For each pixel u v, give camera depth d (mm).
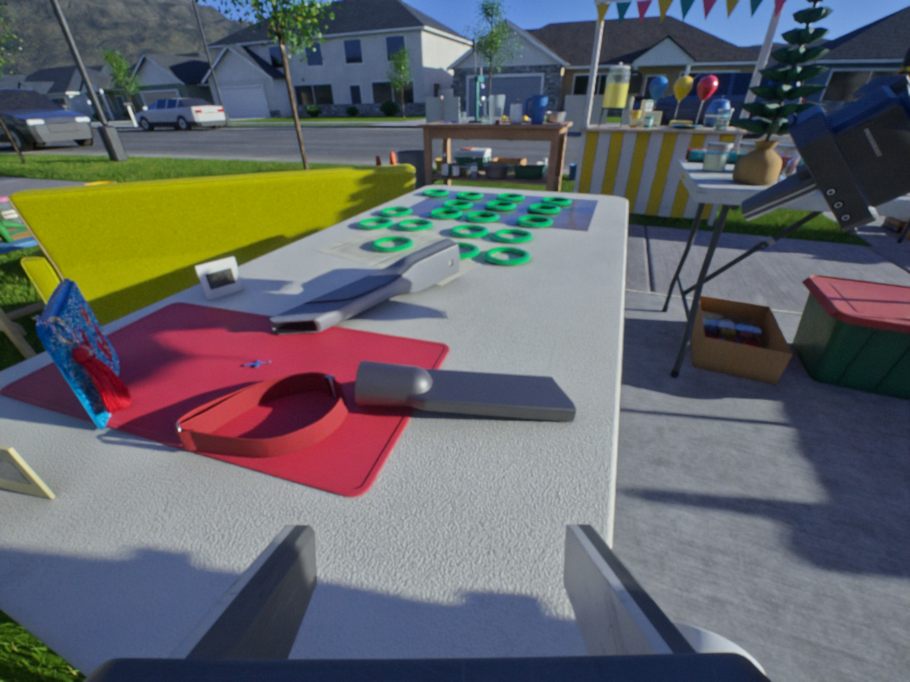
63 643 192
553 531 242
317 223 1432
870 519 1026
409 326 465
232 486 273
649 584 901
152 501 263
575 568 109
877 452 1221
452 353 414
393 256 674
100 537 241
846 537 985
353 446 302
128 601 209
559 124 3532
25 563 226
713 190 1157
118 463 291
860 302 1438
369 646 191
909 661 759
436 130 3848
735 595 876
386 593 212
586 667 52
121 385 324
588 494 264
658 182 3404
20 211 1131
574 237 755
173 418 331
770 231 3199
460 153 5640
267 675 50
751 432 1306
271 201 1334
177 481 277
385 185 1420
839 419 1351
